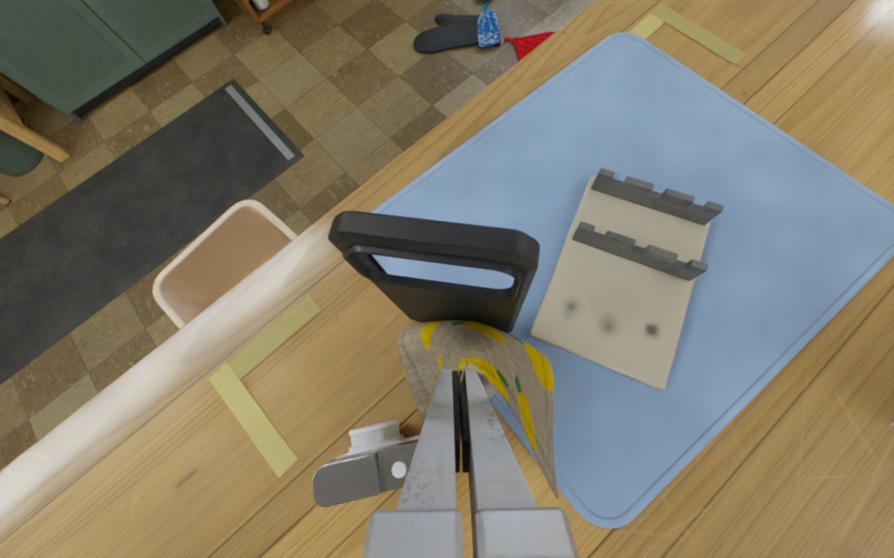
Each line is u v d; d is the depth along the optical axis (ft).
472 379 0.426
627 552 0.764
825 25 1.150
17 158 4.971
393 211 1.064
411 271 0.999
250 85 5.322
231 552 0.828
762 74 1.112
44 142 4.884
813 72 1.098
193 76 5.484
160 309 4.299
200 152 4.985
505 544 0.238
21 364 4.224
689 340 0.879
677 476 0.799
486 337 0.612
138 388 0.970
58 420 3.981
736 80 1.113
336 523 0.828
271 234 3.094
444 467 0.308
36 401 4.072
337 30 5.527
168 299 2.551
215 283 2.954
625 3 1.253
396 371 0.925
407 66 5.171
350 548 0.810
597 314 0.891
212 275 2.883
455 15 5.360
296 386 0.935
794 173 0.992
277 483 0.866
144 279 4.447
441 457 0.318
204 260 2.743
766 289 0.901
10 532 0.883
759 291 0.901
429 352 0.806
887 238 0.915
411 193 1.078
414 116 4.877
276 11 5.431
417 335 0.852
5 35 4.290
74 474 0.913
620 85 1.136
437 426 0.353
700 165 1.024
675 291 0.892
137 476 0.899
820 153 1.012
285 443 0.890
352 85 5.149
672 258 0.839
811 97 1.071
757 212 0.966
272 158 4.844
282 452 0.884
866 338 0.854
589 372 0.876
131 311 4.324
